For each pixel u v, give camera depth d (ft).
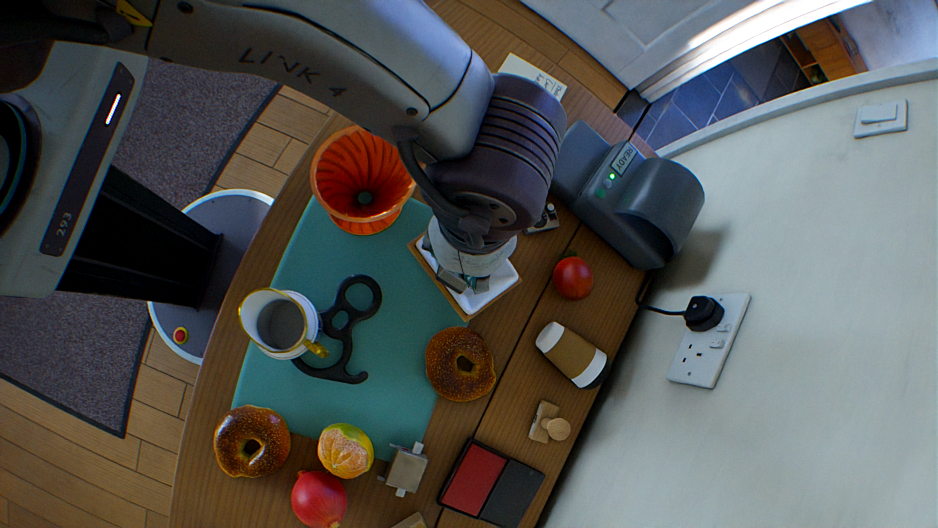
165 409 2.792
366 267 1.306
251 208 2.261
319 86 0.245
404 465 1.527
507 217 0.538
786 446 1.158
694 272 1.831
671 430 1.615
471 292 1.482
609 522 1.726
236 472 1.193
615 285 1.885
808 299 1.235
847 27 4.243
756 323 1.413
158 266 1.491
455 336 1.484
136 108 1.421
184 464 1.111
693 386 1.594
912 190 0.913
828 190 1.250
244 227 2.287
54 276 0.413
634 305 1.977
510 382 1.764
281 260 1.127
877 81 1.004
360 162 1.047
